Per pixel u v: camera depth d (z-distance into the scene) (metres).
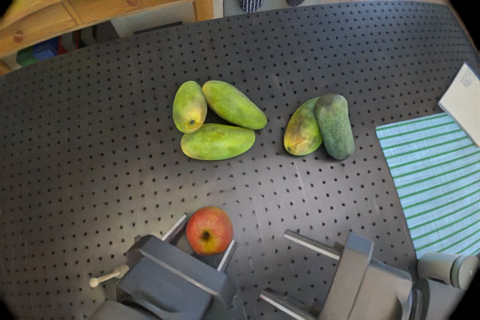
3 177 0.458
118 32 1.165
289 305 0.220
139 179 0.457
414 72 0.523
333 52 0.533
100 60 0.529
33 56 0.755
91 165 0.464
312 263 0.418
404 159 0.466
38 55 0.752
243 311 0.397
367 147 0.474
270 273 0.414
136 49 0.535
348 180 0.456
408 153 0.469
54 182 0.455
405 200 0.444
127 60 0.527
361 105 0.498
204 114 0.399
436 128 0.484
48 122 0.489
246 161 0.466
